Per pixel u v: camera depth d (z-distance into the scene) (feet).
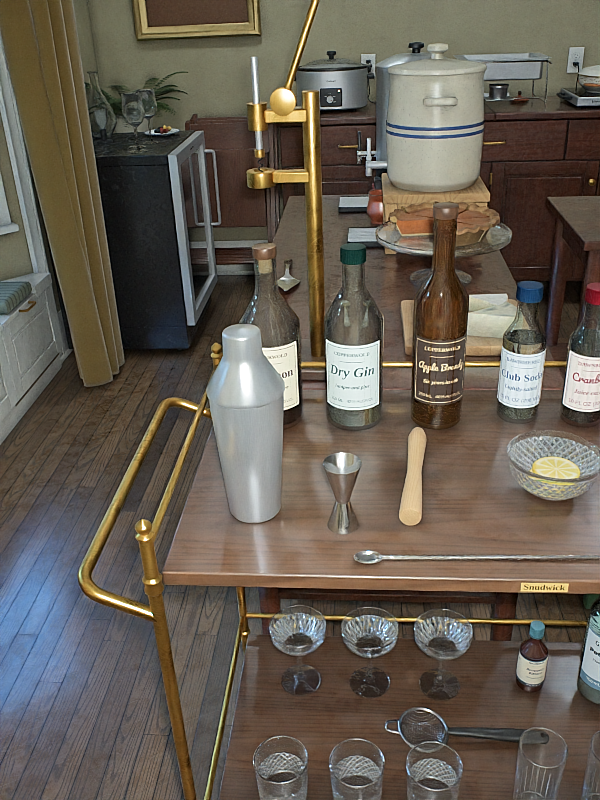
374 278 5.934
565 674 4.536
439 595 5.175
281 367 3.534
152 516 7.735
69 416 9.656
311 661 4.712
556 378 4.338
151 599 2.827
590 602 6.306
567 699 4.377
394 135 6.175
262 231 13.843
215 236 13.956
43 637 6.321
